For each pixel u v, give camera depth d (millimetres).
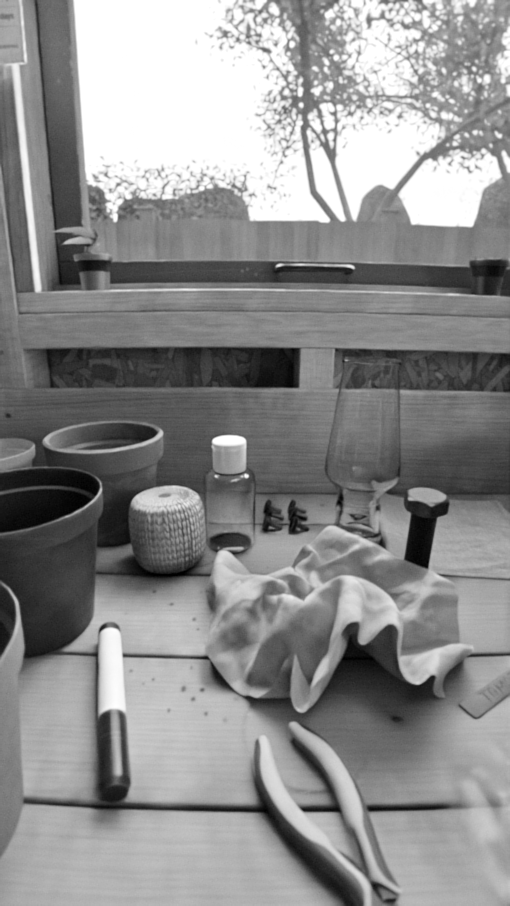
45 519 389
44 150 560
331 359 583
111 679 282
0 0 438
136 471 458
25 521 384
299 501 602
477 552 463
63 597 314
